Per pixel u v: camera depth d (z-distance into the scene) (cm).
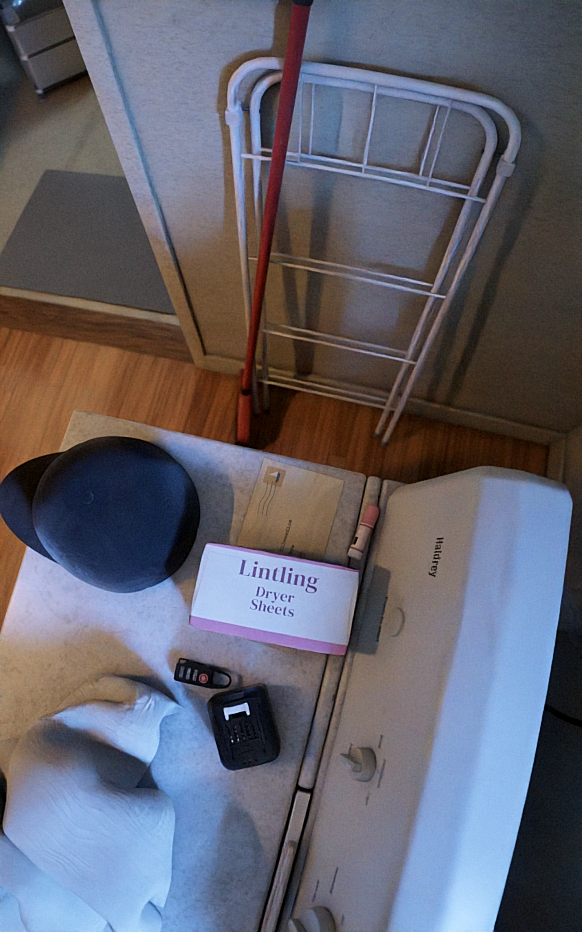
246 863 54.0
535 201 77.7
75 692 57.8
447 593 48.3
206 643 61.2
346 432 165.8
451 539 50.5
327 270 110.2
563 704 117.4
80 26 64.1
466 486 50.9
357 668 58.8
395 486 65.8
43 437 167.9
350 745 54.4
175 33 64.4
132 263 184.9
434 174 78.6
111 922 42.5
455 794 41.2
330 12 57.4
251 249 109.3
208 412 168.8
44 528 55.1
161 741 58.1
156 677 60.2
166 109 77.9
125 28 64.7
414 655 49.8
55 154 202.9
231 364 165.0
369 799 47.8
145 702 54.2
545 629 45.1
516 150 65.9
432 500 55.9
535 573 46.2
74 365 174.8
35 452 166.6
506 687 43.4
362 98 68.7
